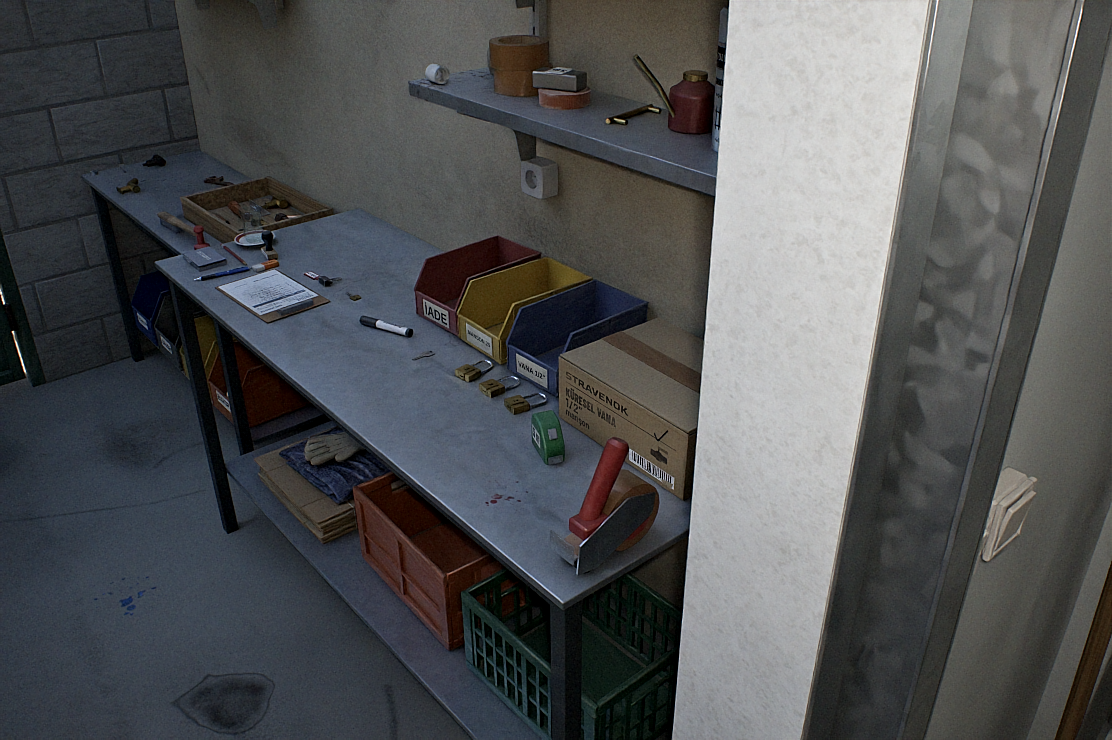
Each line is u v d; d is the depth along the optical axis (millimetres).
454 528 2436
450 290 2142
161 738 2141
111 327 3647
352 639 2414
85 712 2204
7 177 3213
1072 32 492
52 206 3343
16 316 3403
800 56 626
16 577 2615
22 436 3243
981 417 609
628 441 1584
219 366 3057
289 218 2740
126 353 3724
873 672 816
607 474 1330
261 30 2869
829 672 821
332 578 2290
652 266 1851
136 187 3167
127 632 2433
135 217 2967
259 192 3077
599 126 1550
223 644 2398
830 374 693
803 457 740
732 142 694
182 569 2647
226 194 3005
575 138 1523
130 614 2490
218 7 3066
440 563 2319
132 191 3188
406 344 1988
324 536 2389
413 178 2447
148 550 2718
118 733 2152
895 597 770
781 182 672
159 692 2259
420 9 2180
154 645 2394
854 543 751
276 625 2457
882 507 751
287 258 2399
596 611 2110
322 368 1901
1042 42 545
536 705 1847
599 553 1363
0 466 3086
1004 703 1313
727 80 679
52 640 2406
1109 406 1097
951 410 674
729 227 723
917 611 756
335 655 2366
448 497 1528
